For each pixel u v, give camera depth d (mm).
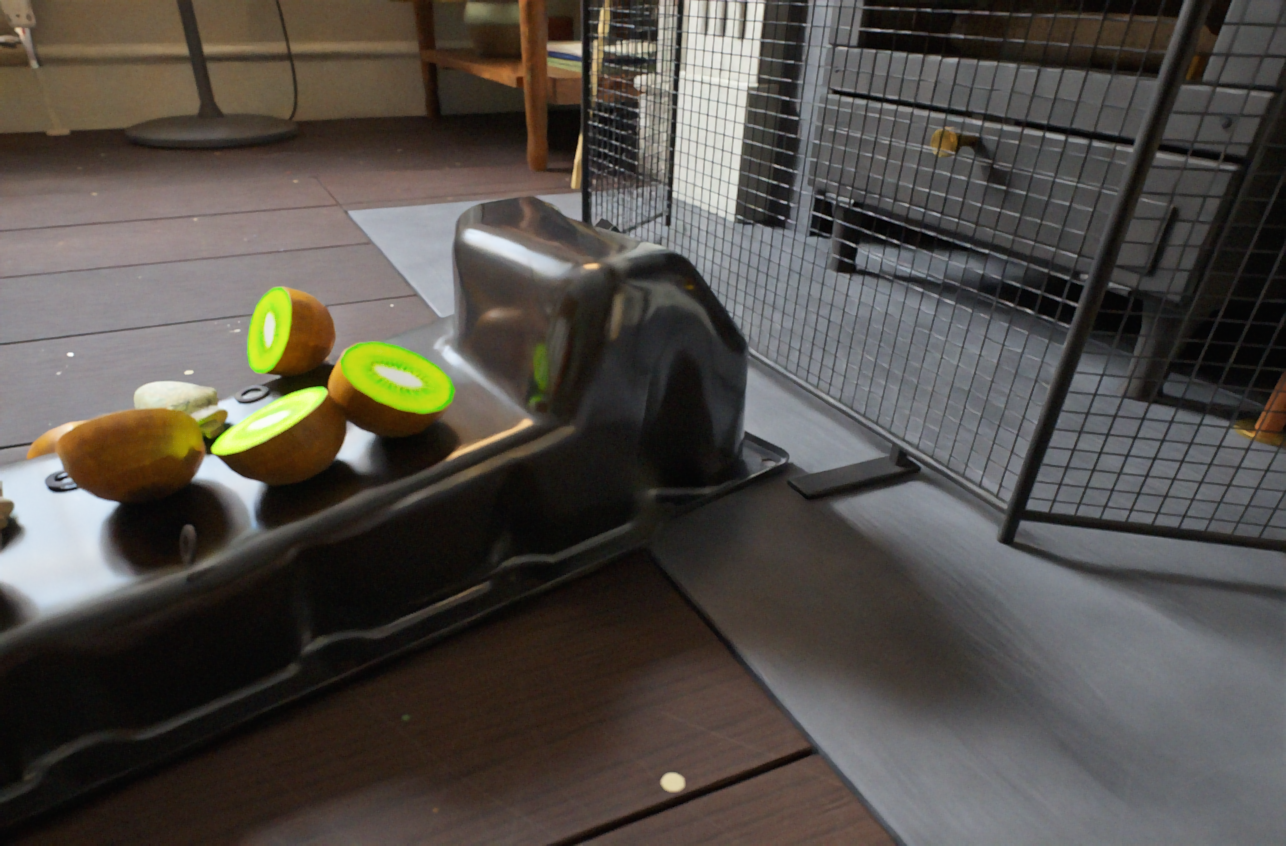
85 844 307
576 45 1503
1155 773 343
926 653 403
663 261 436
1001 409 637
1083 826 321
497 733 356
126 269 907
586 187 885
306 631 391
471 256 468
